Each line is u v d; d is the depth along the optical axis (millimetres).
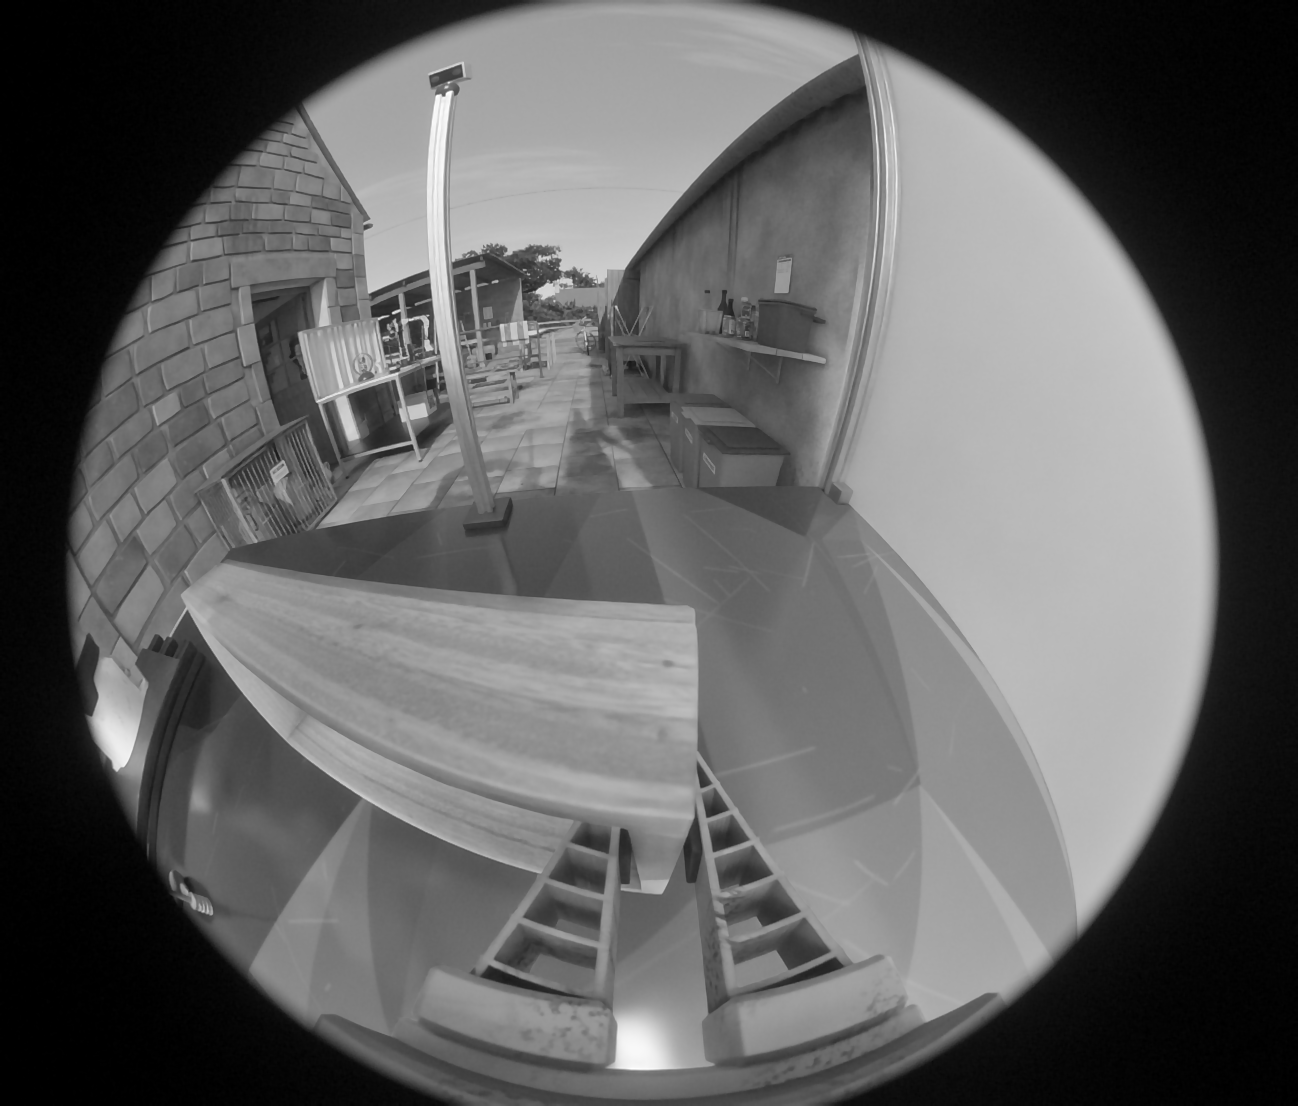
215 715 146
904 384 321
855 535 419
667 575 351
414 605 78
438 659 61
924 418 304
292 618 69
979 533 252
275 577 91
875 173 161
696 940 113
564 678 58
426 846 143
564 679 58
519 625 72
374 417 2921
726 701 244
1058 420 126
